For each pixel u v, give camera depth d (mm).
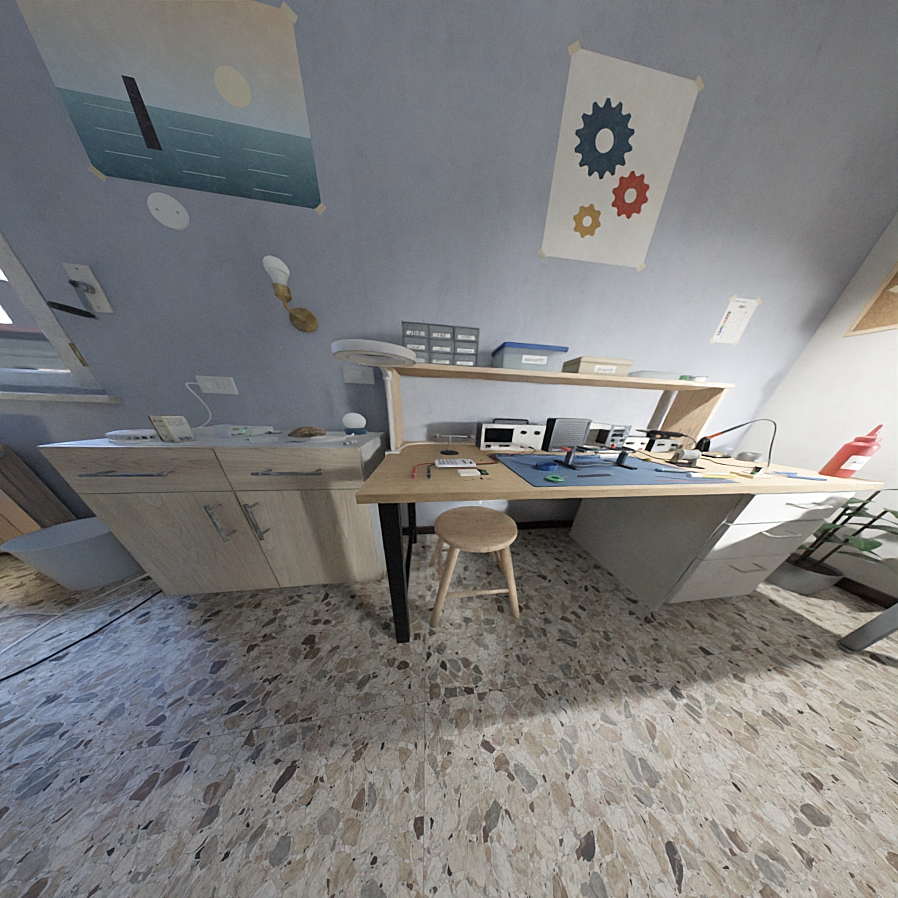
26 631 687
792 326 1021
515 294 819
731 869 365
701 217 789
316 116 581
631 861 368
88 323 701
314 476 628
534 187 697
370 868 355
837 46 648
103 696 545
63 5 472
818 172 776
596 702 568
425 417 984
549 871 358
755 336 1019
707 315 947
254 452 575
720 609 857
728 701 580
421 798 420
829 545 1019
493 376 820
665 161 710
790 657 693
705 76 640
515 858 367
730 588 798
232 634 700
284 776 439
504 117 624
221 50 520
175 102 543
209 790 420
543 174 687
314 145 602
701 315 944
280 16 511
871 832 402
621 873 358
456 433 1038
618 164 698
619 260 814
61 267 640
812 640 749
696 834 394
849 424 968
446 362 724
